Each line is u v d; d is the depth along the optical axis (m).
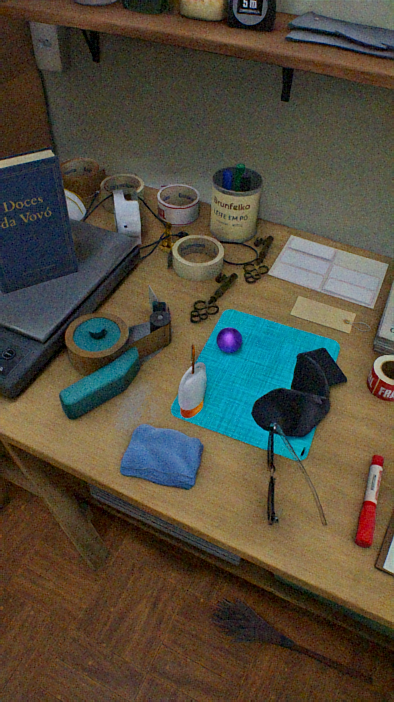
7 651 1.184
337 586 0.607
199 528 0.653
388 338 0.835
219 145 1.095
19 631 1.215
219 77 0.993
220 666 1.178
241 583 1.309
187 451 0.702
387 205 1.016
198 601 1.276
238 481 0.699
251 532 0.651
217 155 1.113
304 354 0.842
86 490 1.193
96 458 0.717
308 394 0.745
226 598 1.283
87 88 1.143
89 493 1.189
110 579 1.307
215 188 1.002
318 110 0.951
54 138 1.286
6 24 1.004
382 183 0.991
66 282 0.879
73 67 1.122
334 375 0.819
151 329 0.835
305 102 0.952
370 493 0.673
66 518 1.151
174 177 1.204
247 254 1.040
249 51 0.729
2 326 0.827
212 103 1.037
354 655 1.199
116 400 0.786
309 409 0.739
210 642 1.213
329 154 1.000
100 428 0.751
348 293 0.962
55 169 0.749
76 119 1.216
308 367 0.793
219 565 1.094
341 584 0.609
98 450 0.726
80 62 1.106
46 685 1.140
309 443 0.741
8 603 1.258
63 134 1.265
